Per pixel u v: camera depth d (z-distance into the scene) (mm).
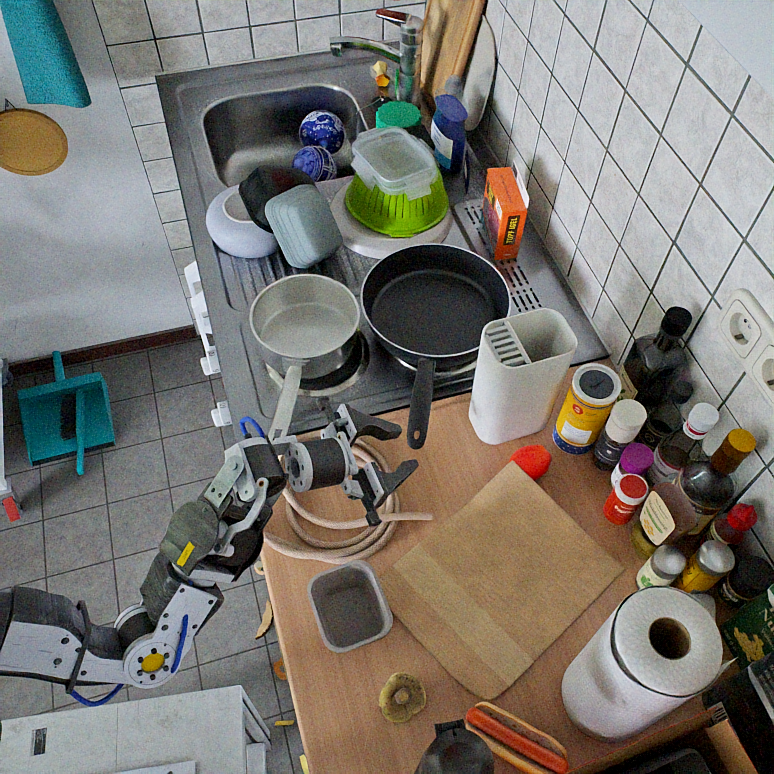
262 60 1690
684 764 748
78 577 1915
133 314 2209
